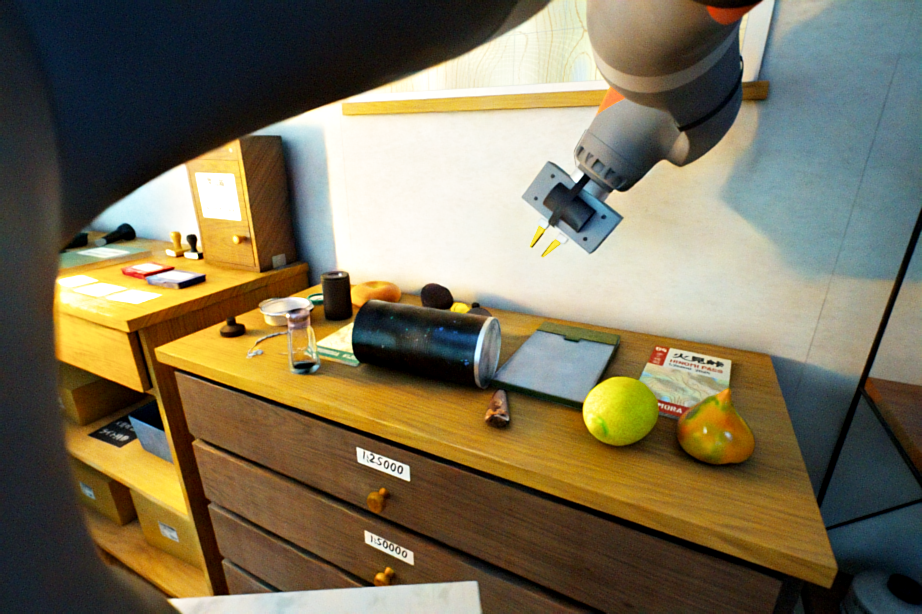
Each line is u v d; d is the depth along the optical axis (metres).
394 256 1.047
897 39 0.575
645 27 0.354
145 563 1.278
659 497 0.448
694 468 0.487
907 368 0.677
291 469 0.715
